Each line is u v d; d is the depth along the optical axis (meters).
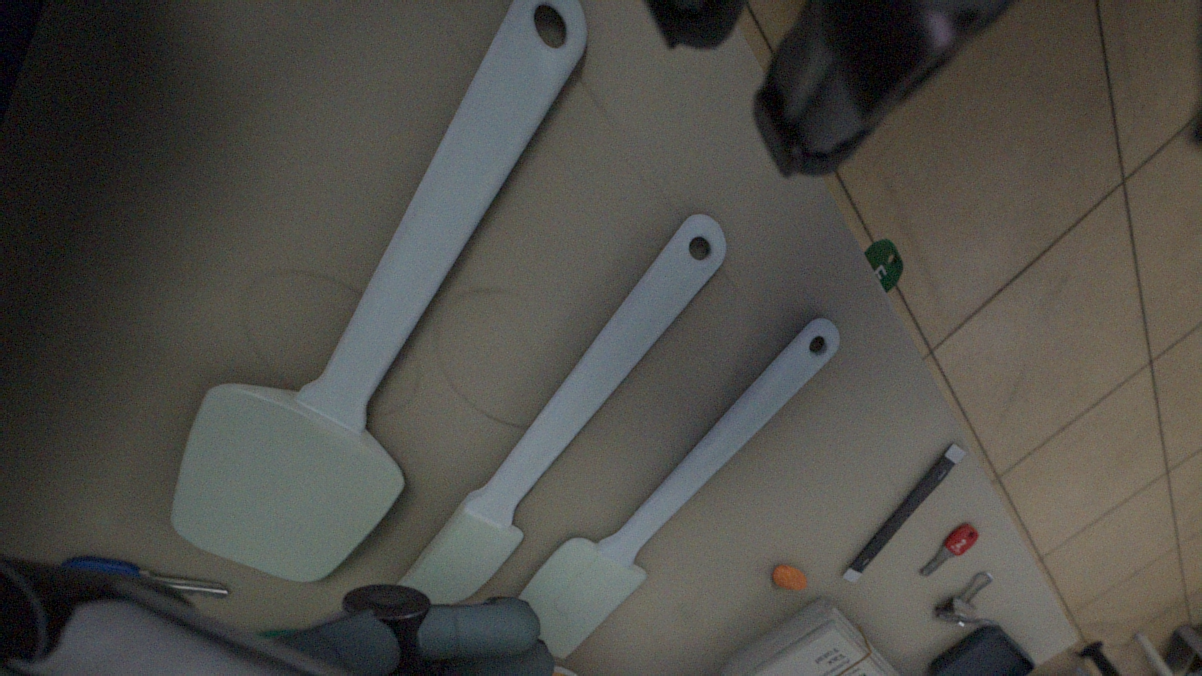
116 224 0.171
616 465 0.277
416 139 0.176
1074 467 1.629
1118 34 0.905
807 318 0.251
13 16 0.134
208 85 0.157
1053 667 2.581
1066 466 1.616
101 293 0.181
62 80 0.149
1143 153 1.050
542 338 0.227
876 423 0.303
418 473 0.252
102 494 0.223
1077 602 2.206
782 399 0.269
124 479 0.221
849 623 0.406
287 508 0.235
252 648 0.065
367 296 0.194
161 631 0.062
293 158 0.171
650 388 0.254
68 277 0.176
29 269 0.172
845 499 0.336
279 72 0.158
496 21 0.163
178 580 0.254
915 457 0.328
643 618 0.361
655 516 0.297
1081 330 1.295
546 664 0.142
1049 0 0.850
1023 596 0.473
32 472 0.211
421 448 0.245
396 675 0.115
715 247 0.215
